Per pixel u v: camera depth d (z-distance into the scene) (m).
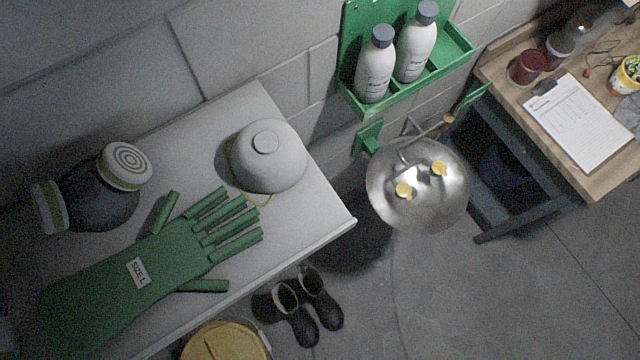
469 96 1.034
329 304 1.820
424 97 1.294
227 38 0.551
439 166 1.094
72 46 0.425
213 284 0.543
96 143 0.578
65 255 0.566
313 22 0.630
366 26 0.714
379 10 0.693
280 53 0.650
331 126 1.046
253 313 1.869
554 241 2.011
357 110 0.821
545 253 1.990
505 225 1.662
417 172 1.216
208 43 0.538
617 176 1.164
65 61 0.440
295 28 0.617
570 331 1.869
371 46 0.698
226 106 0.650
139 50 0.481
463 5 0.884
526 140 1.295
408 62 0.782
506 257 1.980
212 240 0.551
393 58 0.715
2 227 0.577
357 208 2.048
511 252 1.988
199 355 1.429
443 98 1.431
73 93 0.478
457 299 1.908
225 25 0.528
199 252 0.547
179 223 0.560
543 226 2.036
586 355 1.835
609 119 1.221
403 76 0.827
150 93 0.556
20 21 0.371
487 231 1.822
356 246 1.983
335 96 0.906
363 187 1.964
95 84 0.486
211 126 0.638
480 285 1.932
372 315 1.877
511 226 1.627
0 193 0.550
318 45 0.700
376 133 1.284
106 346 0.528
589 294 1.927
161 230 0.556
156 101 0.577
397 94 0.814
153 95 0.563
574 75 1.277
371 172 1.143
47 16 0.382
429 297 1.909
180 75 0.560
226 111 0.647
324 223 0.589
